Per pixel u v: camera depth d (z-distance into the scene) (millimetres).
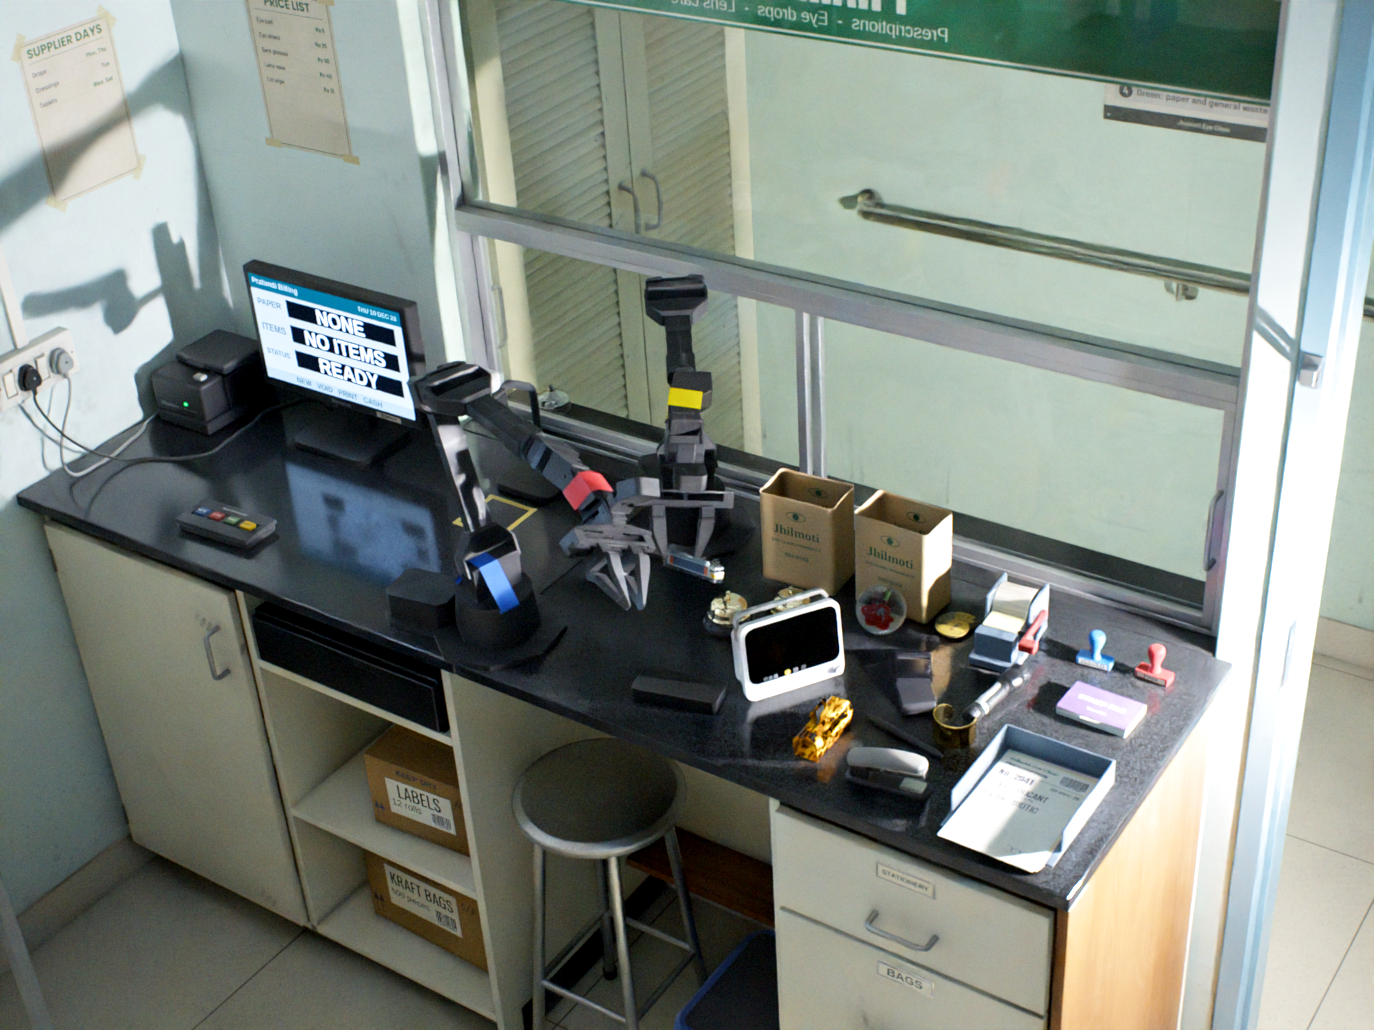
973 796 2590
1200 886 3091
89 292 3517
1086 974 2647
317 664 3232
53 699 3704
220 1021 3631
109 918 3893
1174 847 2880
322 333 3468
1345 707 4227
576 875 3547
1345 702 4242
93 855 3906
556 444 2692
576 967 3639
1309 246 2458
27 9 3247
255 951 3786
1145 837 2721
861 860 2653
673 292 3020
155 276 3640
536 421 3343
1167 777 2736
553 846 3106
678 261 3149
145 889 3961
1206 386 2694
